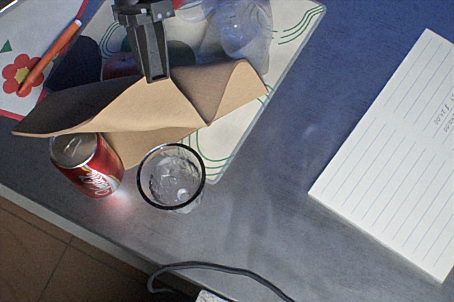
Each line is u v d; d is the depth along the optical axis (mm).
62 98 947
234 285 941
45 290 1921
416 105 982
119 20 908
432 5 1042
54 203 1006
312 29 1046
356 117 998
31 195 1014
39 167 1027
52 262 1945
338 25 1048
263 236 958
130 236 978
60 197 1008
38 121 904
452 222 924
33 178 1022
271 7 1066
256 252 952
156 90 907
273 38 1048
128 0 856
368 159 964
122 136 1020
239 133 1006
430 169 950
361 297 918
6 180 1026
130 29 902
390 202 942
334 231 950
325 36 1044
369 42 1033
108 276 1916
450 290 907
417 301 908
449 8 1038
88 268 1929
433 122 971
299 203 968
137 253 971
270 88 1023
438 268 906
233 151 999
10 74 1084
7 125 1055
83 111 924
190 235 970
